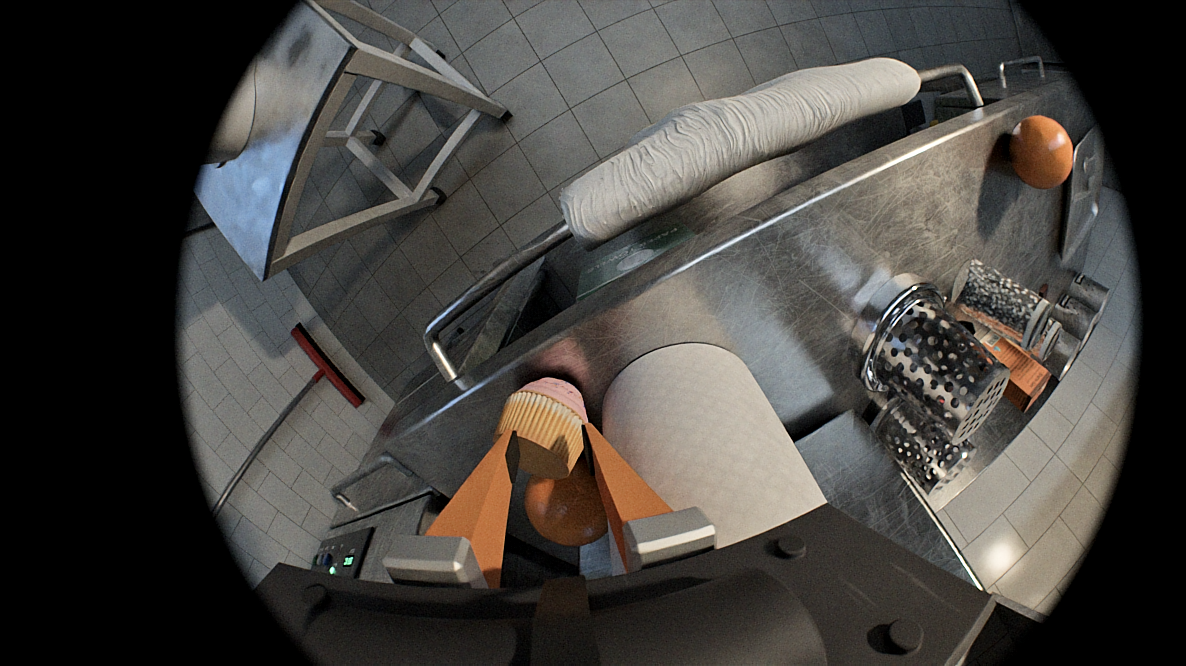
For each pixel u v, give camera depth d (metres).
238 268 0.525
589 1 0.644
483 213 0.933
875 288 0.225
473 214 0.926
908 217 0.198
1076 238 0.256
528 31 0.663
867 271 0.216
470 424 0.226
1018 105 0.147
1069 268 0.310
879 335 0.218
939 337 0.177
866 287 0.223
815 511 0.061
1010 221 0.218
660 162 0.214
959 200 0.196
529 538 0.332
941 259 0.224
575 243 0.823
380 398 1.141
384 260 0.916
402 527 0.248
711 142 0.210
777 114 0.203
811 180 0.206
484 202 0.916
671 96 0.852
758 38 0.766
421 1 0.497
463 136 0.644
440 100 0.709
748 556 0.051
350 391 0.930
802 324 0.229
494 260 1.019
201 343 0.328
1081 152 0.172
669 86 0.834
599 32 0.708
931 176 0.182
